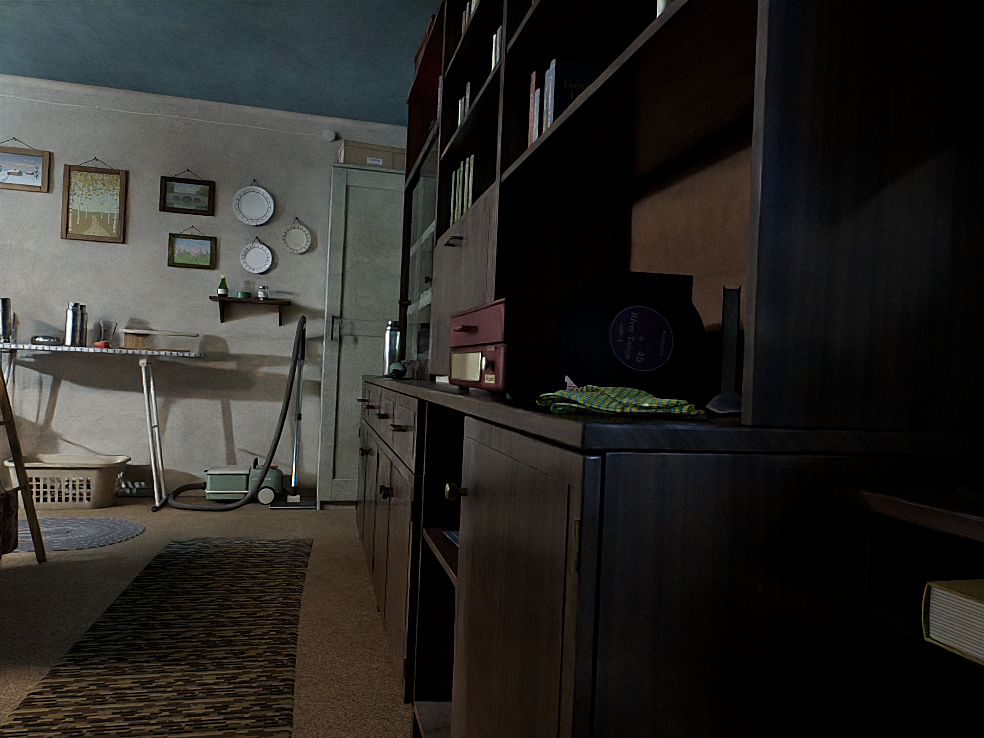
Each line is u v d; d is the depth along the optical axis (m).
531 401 0.989
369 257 4.027
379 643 2.096
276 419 4.356
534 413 0.725
